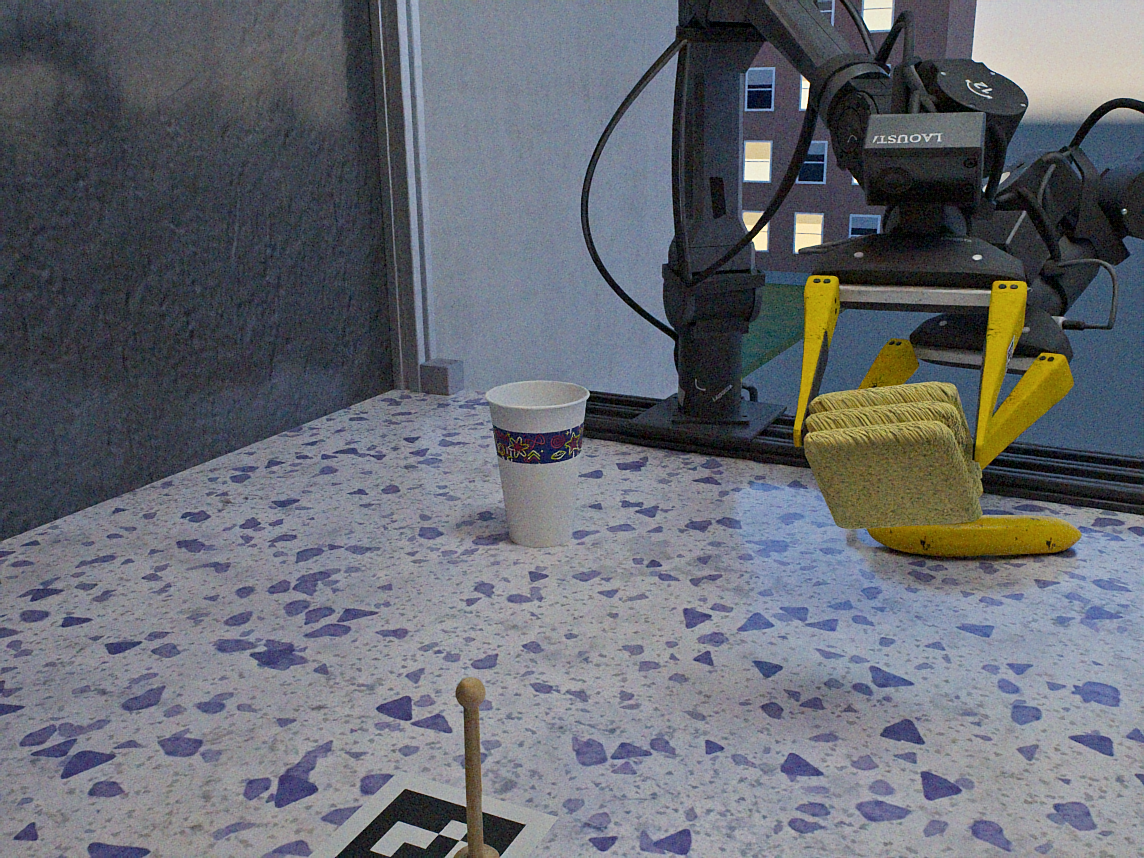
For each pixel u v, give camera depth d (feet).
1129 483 3.082
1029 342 2.471
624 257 6.474
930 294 2.107
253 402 3.647
